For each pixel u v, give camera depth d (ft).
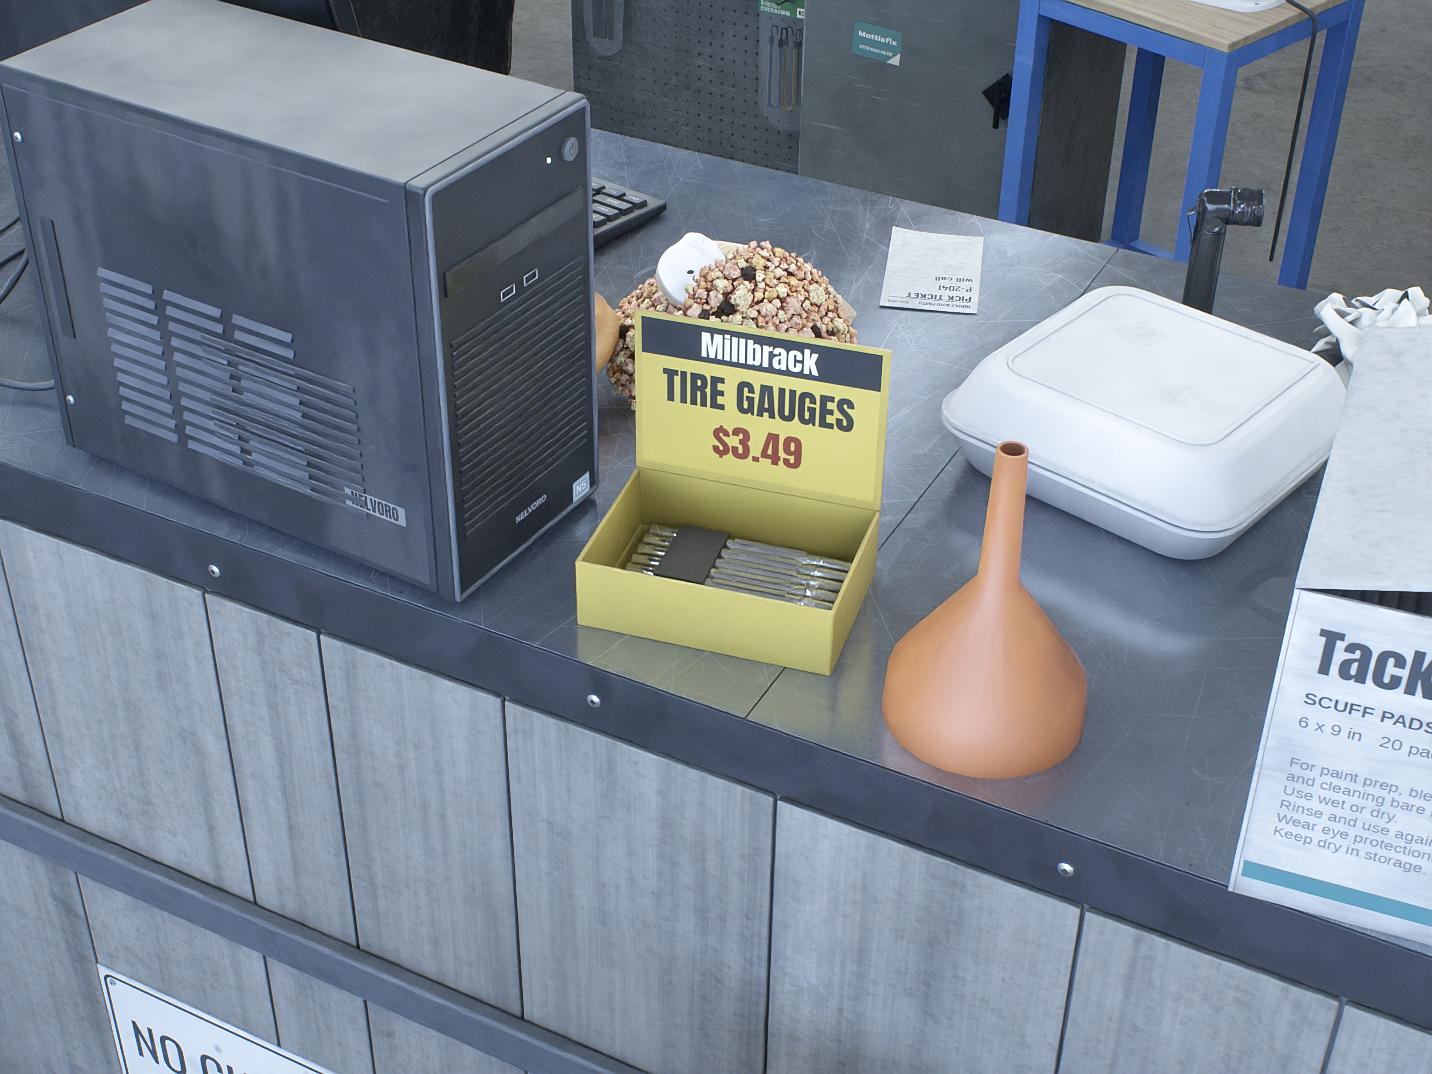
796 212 5.875
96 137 4.139
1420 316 5.117
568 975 4.699
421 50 12.316
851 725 3.969
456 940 4.844
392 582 4.349
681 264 4.905
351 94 4.072
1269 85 15.236
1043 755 3.844
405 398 4.020
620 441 4.830
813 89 11.612
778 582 4.276
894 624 4.242
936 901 3.983
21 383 4.955
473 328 3.982
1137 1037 3.910
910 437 4.856
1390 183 13.808
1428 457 3.446
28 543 4.846
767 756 4.003
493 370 4.085
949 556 4.448
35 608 4.975
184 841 5.200
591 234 4.245
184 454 4.520
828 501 4.328
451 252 3.840
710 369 4.233
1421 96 15.084
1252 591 4.350
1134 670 4.120
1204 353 4.659
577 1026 4.787
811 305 4.857
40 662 5.090
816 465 4.284
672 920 4.410
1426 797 3.332
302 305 4.050
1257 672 4.119
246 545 4.461
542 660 4.177
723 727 4.020
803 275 4.839
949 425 4.645
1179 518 4.306
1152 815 3.762
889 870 4.001
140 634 4.817
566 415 4.404
